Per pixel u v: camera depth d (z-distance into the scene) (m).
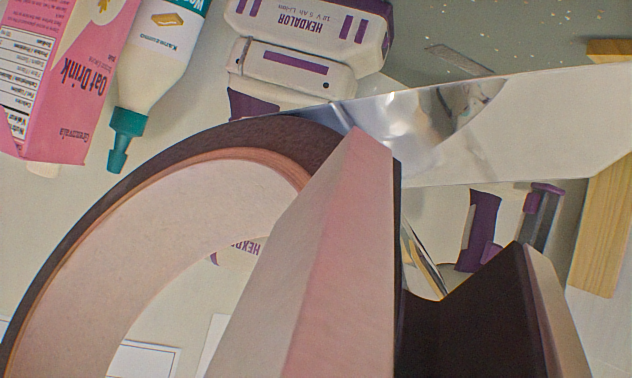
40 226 0.447
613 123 0.074
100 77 0.345
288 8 0.384
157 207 0.114
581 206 0.936
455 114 0.086
